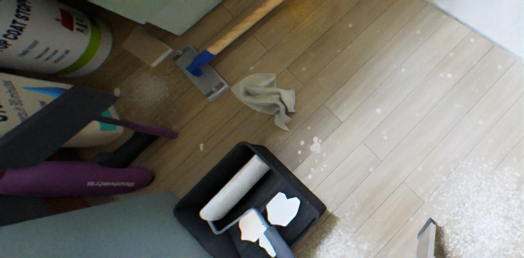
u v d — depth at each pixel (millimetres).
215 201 482
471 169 550
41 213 482
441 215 534
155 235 444
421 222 531
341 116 572
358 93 582
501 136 563
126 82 589
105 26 605
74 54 546
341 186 545
